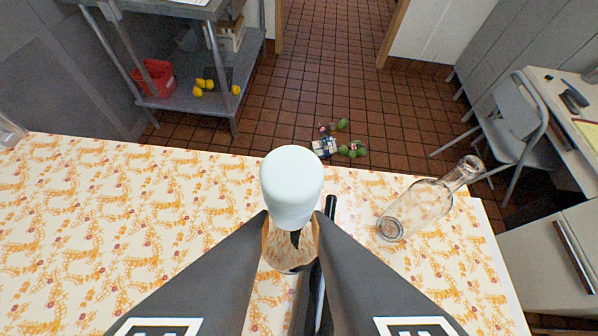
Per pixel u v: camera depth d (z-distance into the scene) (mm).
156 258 485
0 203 520
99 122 1287
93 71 1236
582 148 935
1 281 438
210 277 73
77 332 406
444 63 2278
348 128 1889
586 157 917
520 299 1118
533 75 1189
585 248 895
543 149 1293
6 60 843
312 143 1658
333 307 80
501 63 1665
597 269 849
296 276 487
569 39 1226
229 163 629
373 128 1912
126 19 1403
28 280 443
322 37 2658
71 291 439
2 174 559
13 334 396
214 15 963
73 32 1100
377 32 2830
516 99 1098
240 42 1931
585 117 1025
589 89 1158
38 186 549
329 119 1929
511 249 1203
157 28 1694
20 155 591
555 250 999
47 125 1020
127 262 476
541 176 1633
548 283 1007
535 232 1094
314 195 97
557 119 1065
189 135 1720
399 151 1797
